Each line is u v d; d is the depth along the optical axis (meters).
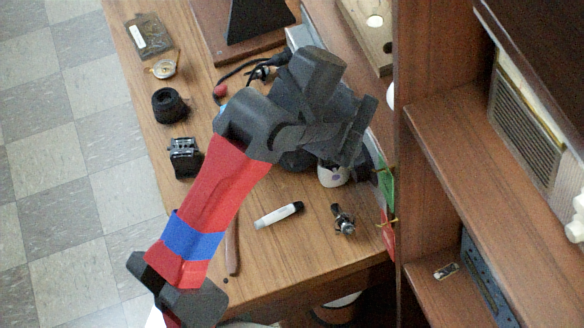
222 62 1.740
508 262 0.940
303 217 1.520
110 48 2.908
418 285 1.396
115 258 2.433
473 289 1.381
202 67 1.753
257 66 1.594
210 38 1.772
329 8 1.547
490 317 1.350
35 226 2.529
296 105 1.010
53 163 2.656
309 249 1.482
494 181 1.001
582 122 0.635
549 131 0.890
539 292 0.915
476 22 1.002
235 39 1.747
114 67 2.856
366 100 1.126
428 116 1.066
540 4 0.706
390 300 2.020
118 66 2.856
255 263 1.479
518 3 0.710
